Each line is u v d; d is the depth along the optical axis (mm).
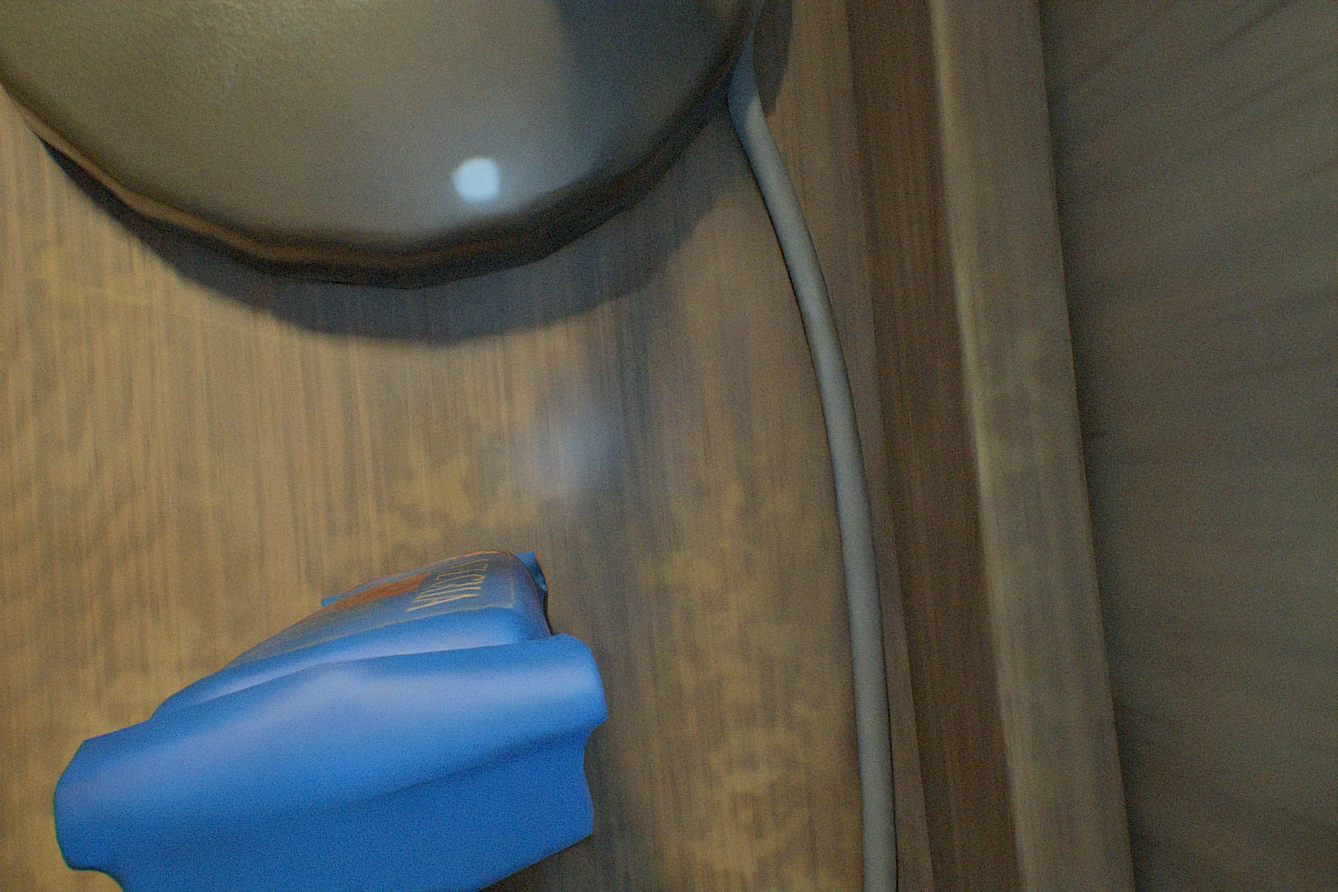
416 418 191
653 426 196
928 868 197
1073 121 166
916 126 174
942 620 179
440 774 77
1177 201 143
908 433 187
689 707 194
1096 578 163
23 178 186
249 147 169
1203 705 146
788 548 198
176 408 187
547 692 78
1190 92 139
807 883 194
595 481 194
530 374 194
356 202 171
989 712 165
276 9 166
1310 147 120
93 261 187
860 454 195
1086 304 166
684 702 194
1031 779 159
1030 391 163
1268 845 136
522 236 179
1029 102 166
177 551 185
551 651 80
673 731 193
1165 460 150
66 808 74
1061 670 161
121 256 187
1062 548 162
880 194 192
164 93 167
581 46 175
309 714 76
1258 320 130
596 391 195
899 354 188
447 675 78
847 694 197
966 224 163
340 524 189
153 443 186
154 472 186
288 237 172
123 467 185
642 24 177
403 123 170
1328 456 121
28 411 184
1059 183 171
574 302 196
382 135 170
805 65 204
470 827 80
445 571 143
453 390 192
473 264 185
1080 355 169
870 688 192
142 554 184
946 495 173
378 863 78
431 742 76
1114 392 160
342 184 171
